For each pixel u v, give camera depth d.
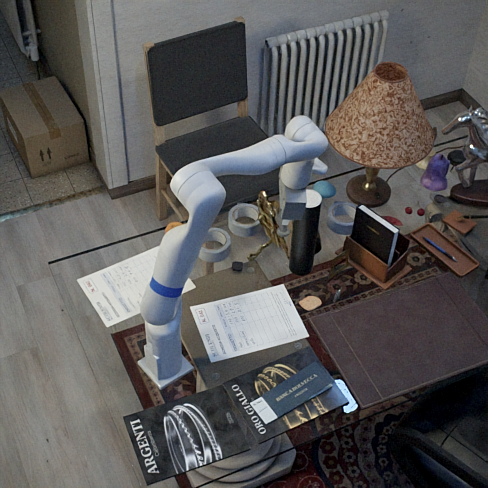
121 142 3.645
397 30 3.919
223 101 3.424
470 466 2.382
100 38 3.236
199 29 3.428
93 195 3.884
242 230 2.657
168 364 2.245
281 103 3.740
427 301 2.512
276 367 2.330
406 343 2.402
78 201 3.854
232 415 2.221
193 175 1.760
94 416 3.082
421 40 4.036
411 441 2.288
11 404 3.106
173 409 2.228
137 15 3.255
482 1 4.031
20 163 4.021
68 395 3.140
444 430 2.453
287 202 2.072
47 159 3.911
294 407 2.238
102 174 3.842
